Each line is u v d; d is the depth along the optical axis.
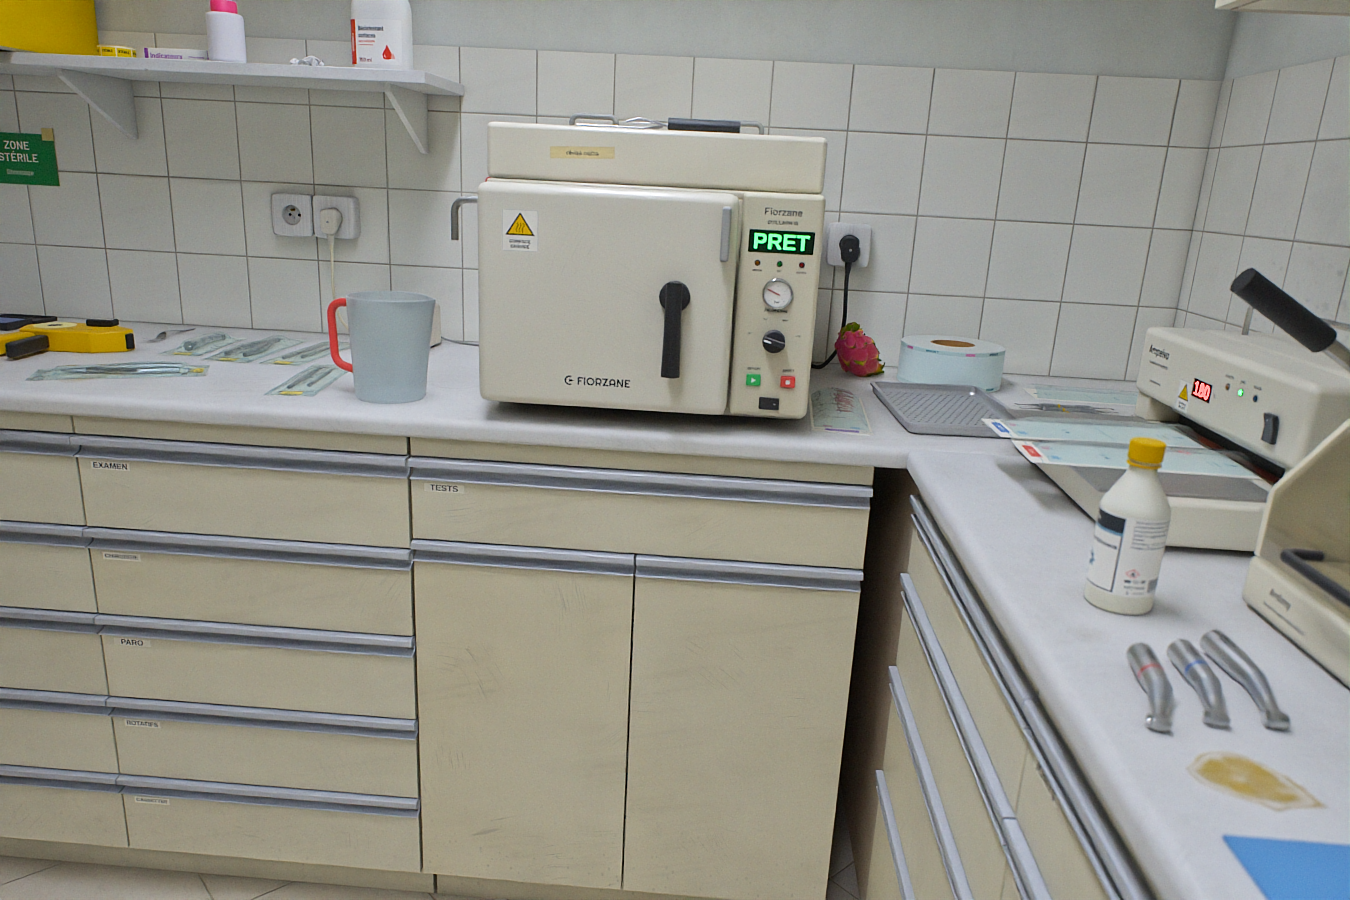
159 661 1.510
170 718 1.536
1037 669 0.750
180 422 1.395
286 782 1.559
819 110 1.796
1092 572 0.838
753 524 1.383
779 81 1.786
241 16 1.641
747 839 1.535
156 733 1.549
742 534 1.389
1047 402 1.666
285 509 1.423
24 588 1.488
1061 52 1.748
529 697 1.487
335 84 1.709
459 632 1.462
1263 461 1.086
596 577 1.422
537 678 1.476
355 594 1.455
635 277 1.271
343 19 1.809
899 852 1.281
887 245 1.857
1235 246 1.654
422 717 1.509
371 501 1.411
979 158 1.802
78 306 1.994
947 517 1.075
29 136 1.900
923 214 1.837
